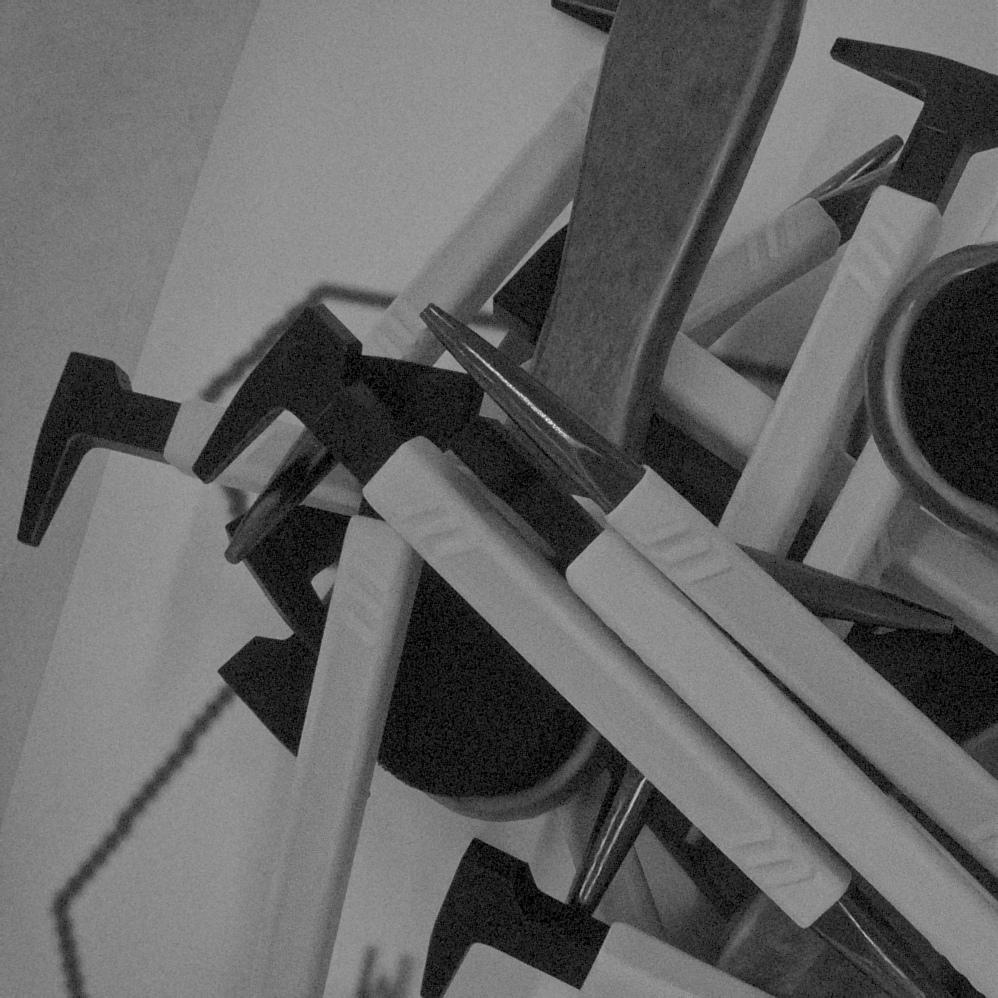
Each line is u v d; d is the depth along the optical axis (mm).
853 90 411
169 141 405
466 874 319
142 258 398
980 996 346
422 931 361
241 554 316
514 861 323
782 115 409
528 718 326
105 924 360
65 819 365
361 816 327
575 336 344
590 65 411
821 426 336
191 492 384
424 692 332
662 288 340
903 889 315
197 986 357
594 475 307
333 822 320
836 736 361
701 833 330
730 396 350
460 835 366
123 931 360
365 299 396
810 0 417
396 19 414
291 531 345
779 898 318
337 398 315
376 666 322
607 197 344
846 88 411
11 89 409
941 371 312
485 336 394
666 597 315
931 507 329
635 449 342
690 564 311
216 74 410
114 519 382
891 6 417
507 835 366
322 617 341
